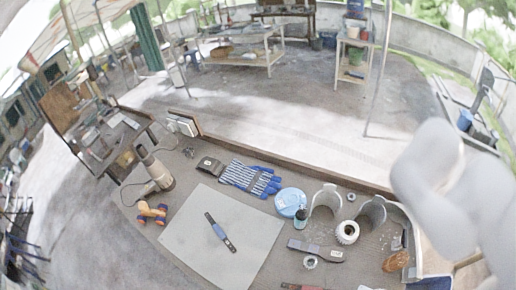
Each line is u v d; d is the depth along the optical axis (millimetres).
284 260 510
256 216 624
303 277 462
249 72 3246
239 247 552
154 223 647
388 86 2468
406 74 2734
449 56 2736
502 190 52
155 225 640
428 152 156
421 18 3410
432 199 128
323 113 2178
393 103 2157
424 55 3267
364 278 413
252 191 689
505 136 1174
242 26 2888
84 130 1228
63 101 1326
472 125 1354
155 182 697
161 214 641
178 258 543
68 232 1355
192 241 579
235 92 2796
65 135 3245
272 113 2302
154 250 1275
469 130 1427
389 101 2197
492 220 54
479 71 1901
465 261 557
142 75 4562
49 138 3570
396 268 358
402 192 172
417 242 386
